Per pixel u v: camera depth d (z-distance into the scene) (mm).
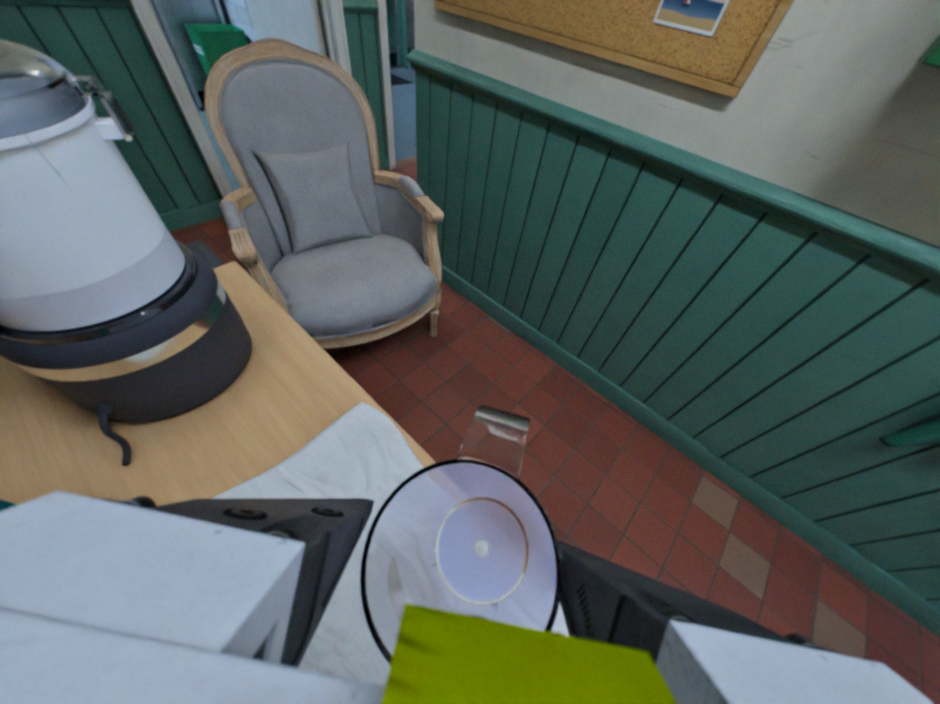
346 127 1280
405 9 4526
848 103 687
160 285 309
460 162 1446
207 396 387
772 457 1205
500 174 1343
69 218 236
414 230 1426
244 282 527
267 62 1106
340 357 1555
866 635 1108
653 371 1351
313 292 1181
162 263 308
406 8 4475
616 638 73
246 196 1182
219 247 1940
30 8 1260
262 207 1258
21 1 1232
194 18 2783
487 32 1088
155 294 307
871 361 880
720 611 76
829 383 969
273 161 1160
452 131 1388
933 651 1101
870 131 687
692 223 988
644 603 70
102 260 262
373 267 1296
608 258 1223
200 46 2712
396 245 1416
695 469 1418
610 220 1145
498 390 1545
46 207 224
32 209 219
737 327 1055
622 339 1370
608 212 1135
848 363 915
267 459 362
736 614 76
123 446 344
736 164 853
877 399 914
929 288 746
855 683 54
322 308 1165
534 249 1427
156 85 1607
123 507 54
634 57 860
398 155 3034
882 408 917
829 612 1136
